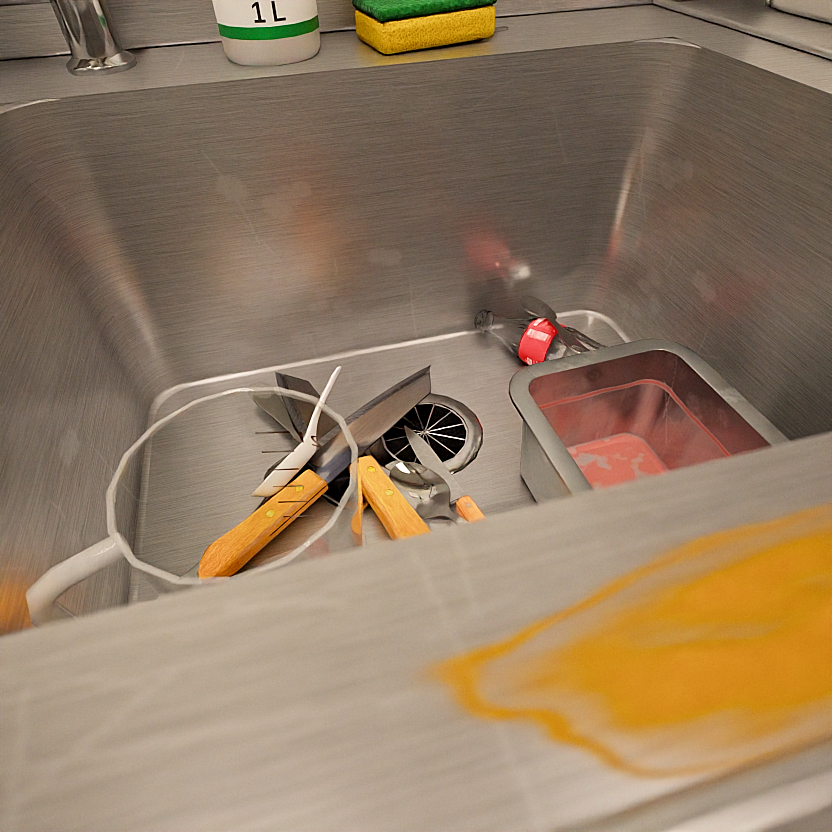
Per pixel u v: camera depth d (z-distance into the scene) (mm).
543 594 116
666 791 92
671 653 107
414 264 545
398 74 426
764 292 421
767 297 419
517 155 496
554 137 493
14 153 375
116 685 106
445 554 124
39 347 356
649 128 496
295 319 553
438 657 108
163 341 530
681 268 504
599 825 85
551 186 526
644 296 564
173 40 476
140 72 421
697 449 431
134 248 464
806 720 98
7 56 455
